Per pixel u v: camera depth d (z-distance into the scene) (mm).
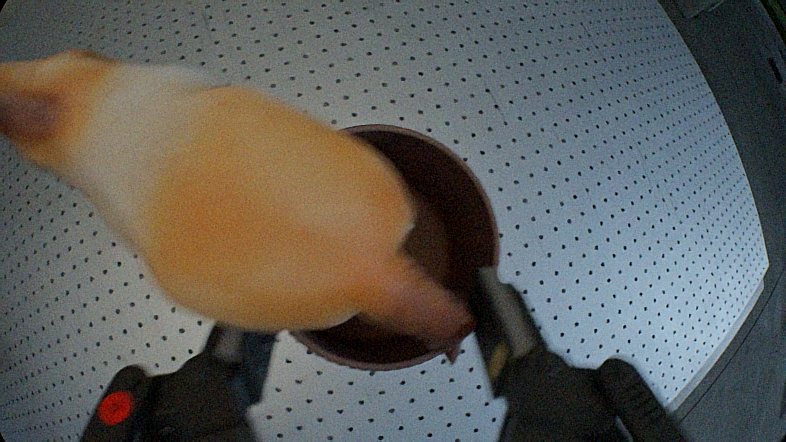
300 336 202
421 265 357
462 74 448
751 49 2175
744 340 1505
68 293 318
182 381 65
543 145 453
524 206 434
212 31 402
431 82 438
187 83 66
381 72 428
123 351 321
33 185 317
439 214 357
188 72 72
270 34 410
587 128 473
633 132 493
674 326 456
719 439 1377
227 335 81
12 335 273
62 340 301
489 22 472
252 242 59
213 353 80
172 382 70
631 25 545
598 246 446
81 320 313
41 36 337
